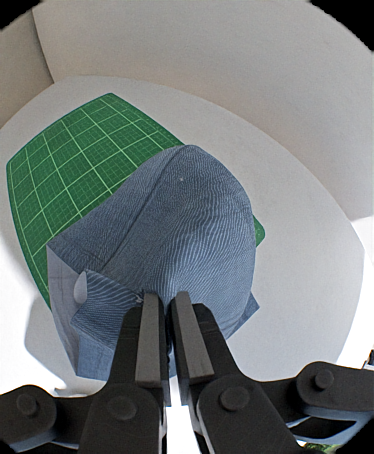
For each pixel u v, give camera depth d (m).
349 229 0.241
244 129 0.252
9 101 0.285
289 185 0.231
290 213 0.217
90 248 0.139
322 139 0.245
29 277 0.153
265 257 0.194
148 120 0.227
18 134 0.206
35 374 0.112
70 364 0.133
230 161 0.225
